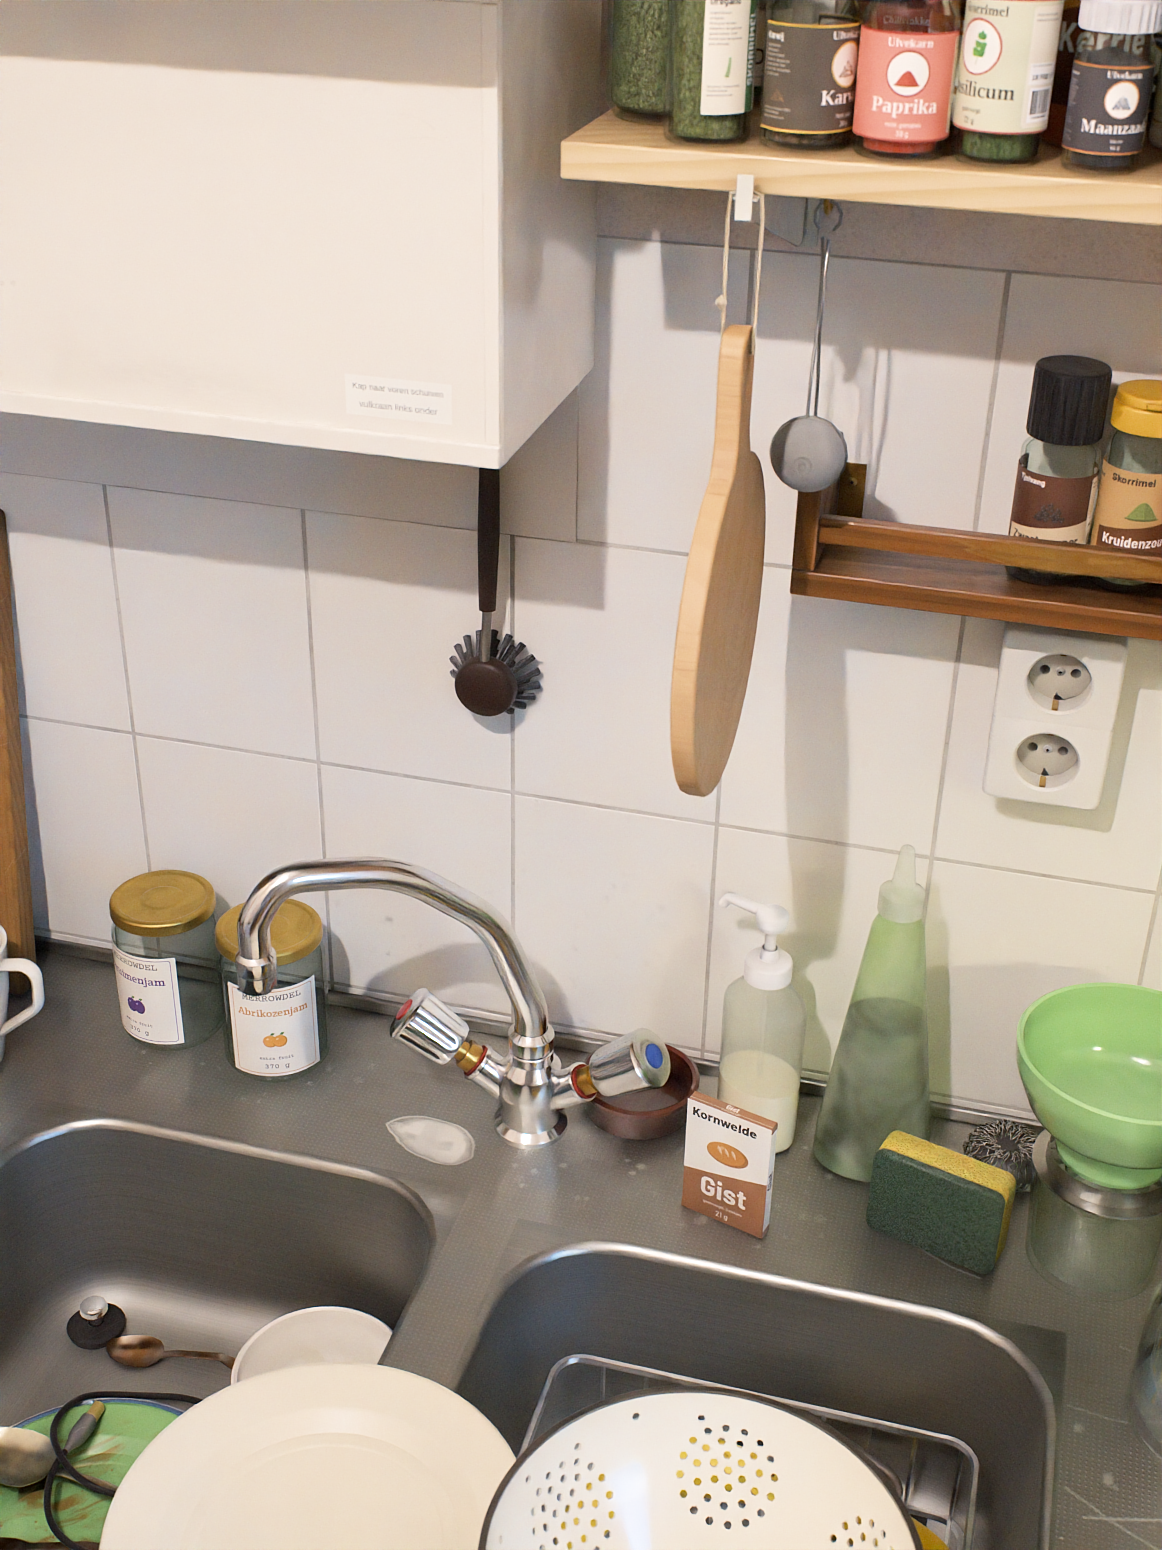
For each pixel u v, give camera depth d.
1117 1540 1.034
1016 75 0.837
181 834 1.420
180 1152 1.322
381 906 1.401
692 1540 0.960
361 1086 1.365
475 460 0.976
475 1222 1.244
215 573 1.297
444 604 1.260
